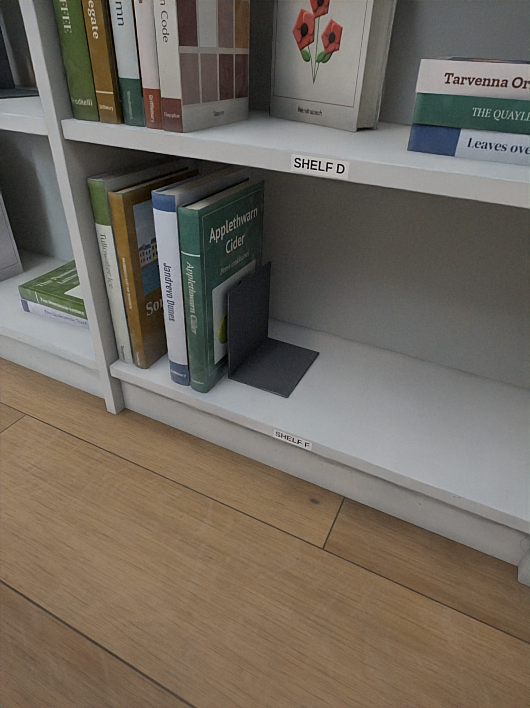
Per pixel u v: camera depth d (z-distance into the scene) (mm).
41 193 862
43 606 448
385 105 533
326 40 450
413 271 617
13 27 707
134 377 619
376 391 607
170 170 592
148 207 538
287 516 544
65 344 672
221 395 588
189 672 405
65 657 411
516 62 379
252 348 662
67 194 499
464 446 528
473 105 347
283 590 470
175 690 394
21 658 409
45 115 458
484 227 551
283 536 522
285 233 674
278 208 659
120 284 567
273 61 511
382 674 410
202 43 406
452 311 620
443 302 620
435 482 482
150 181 553
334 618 449
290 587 473
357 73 437
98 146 510
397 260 619
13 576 471
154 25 384
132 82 419
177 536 517
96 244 549
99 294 577
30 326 710
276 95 525
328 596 467
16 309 752
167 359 650
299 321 743
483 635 441
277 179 638
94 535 514
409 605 462
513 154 351
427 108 362
